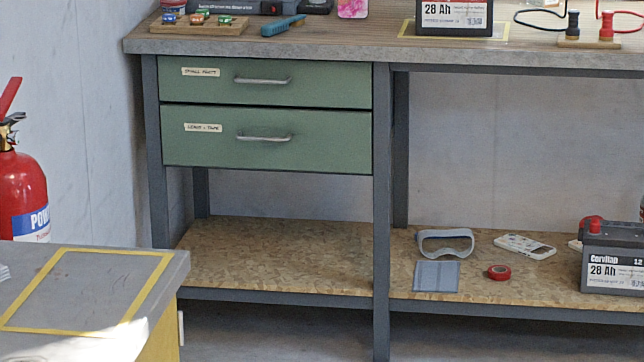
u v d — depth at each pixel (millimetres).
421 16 3564
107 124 3573
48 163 3170
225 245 4076
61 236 3275
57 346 2014
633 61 3412
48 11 3127
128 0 3699
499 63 3466
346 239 4107
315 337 4037
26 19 3000
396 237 4117
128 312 2112
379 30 3637
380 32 3618
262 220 4250
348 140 3638
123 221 3744
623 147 4071
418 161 4185
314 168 3679
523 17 3745
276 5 3771
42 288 2197
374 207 3694
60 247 2343
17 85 2675
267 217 4272
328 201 4274
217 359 3920
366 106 3600
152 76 3669
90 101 3435
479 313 3759
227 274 3888
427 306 3776
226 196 4322
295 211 4302
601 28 3457
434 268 3903
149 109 3701
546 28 3609
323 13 3795
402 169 4116
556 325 4090
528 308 3732
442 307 3770
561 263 3931
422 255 3994
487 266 3918
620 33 3582
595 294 3742
